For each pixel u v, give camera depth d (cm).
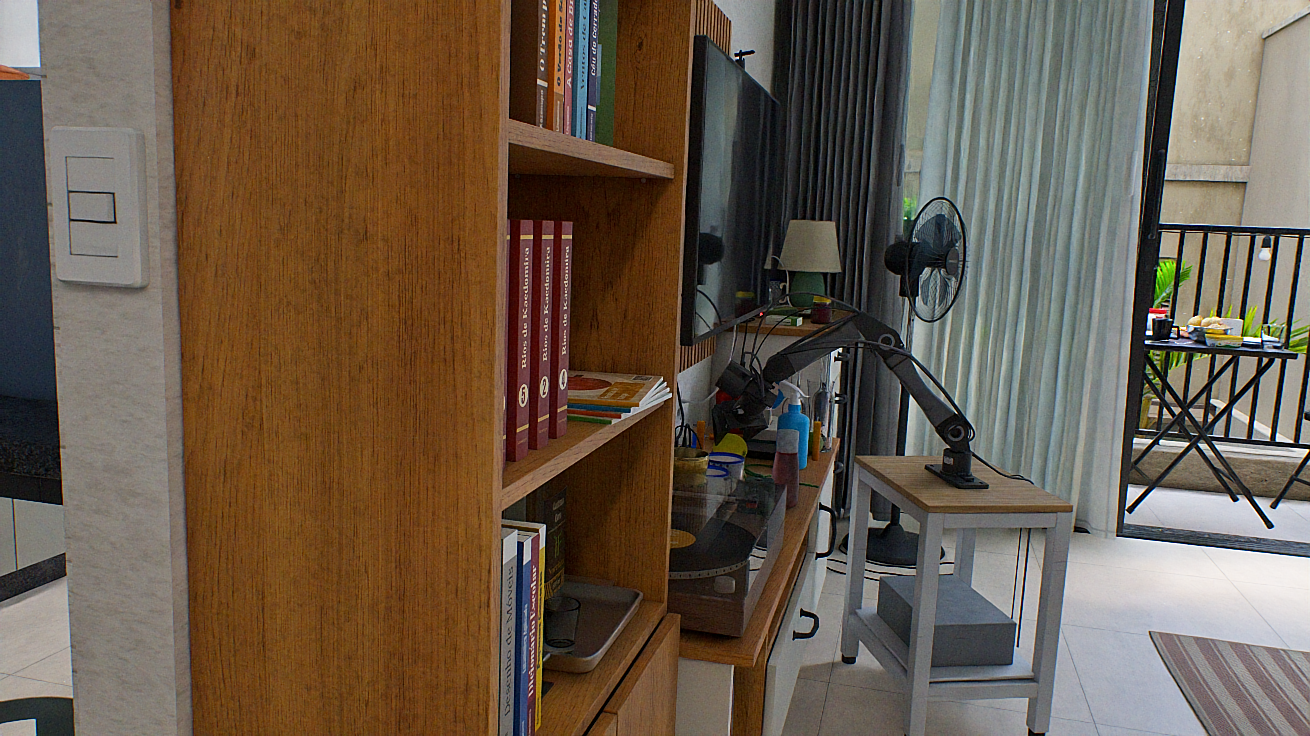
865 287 365.5
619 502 133.8
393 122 72.7
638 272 128.7
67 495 83.4
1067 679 252.4
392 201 73.6
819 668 252.6
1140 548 363.1
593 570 136.2
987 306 359.7
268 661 82.2
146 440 80.4
